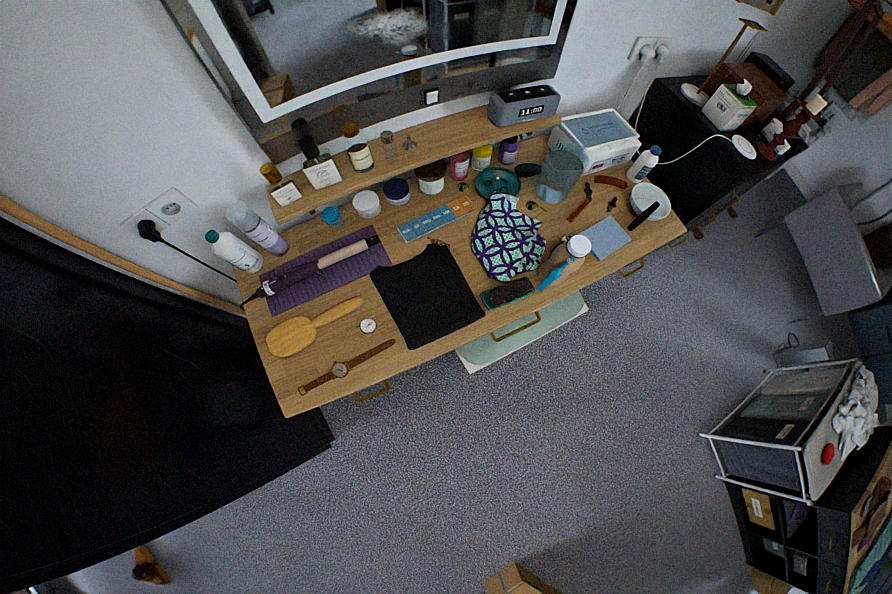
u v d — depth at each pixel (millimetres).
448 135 615
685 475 1177
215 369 757
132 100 269
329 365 646
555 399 1322
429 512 1176
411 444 1272
